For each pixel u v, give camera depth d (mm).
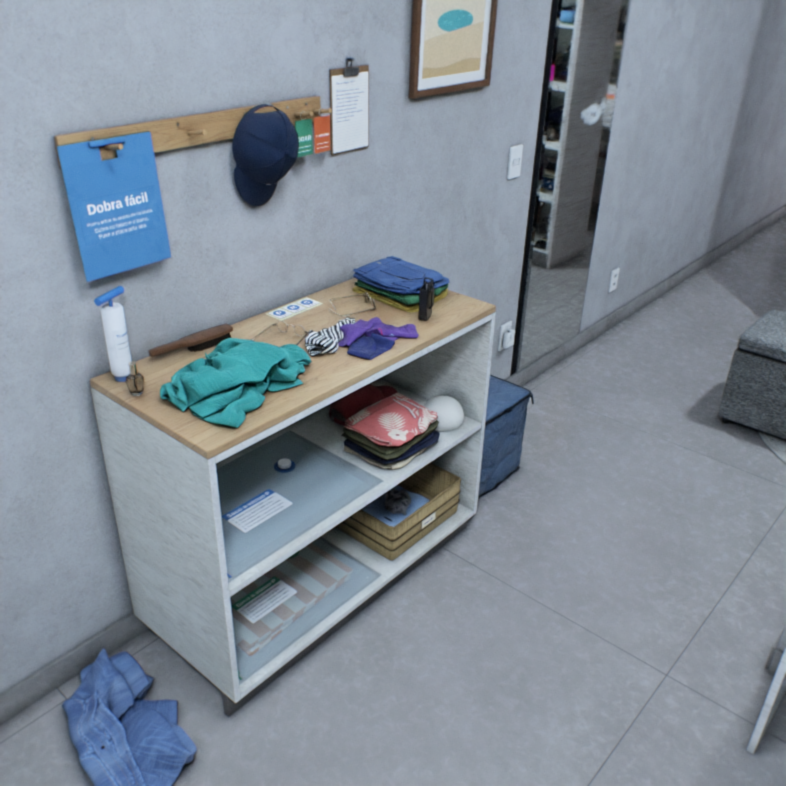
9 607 1990
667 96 3910
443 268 2939
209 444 1681
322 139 2191
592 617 2462
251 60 1978
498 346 3469
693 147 4397
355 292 2437
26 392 1822
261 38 1979
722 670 2290
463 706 2163
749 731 2112
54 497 1979
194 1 1806
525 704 2173
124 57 1725
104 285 1881
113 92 1734
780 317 3451
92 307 1877
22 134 1617
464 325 2270
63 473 1975
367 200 2488
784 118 5481
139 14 1718
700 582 2609
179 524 1879
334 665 2277
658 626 2434
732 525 2873
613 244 4027
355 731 2087
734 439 3384
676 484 3088
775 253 5512
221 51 1904
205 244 2066
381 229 2589
